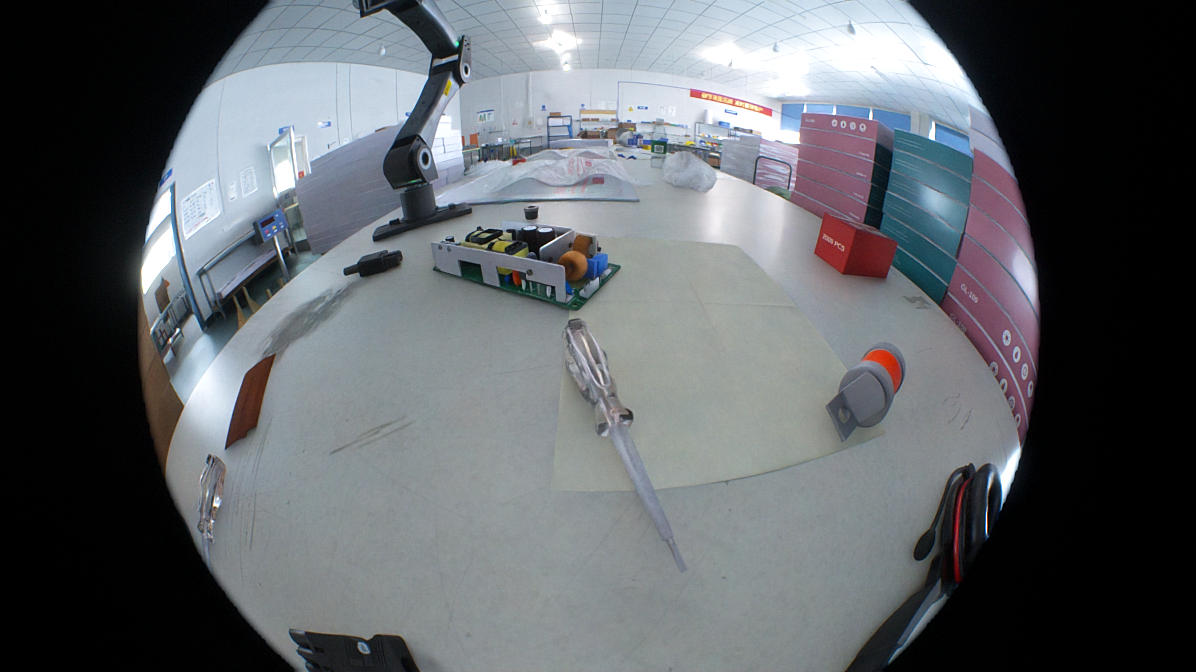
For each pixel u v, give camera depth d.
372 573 0.065
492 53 5.396
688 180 0.616
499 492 0.109
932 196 0.359
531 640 0.057
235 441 0.080
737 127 8.699
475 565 0.080
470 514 0.099
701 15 2.932
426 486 0.106
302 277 0.311
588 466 0.121
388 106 4.841
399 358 0.175
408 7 0.215
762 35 2.984
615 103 8.901
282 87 1.549
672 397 0.153
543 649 0.054
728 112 8.702
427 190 0.418
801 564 0.069
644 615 0.066
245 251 2.034
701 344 0.188
